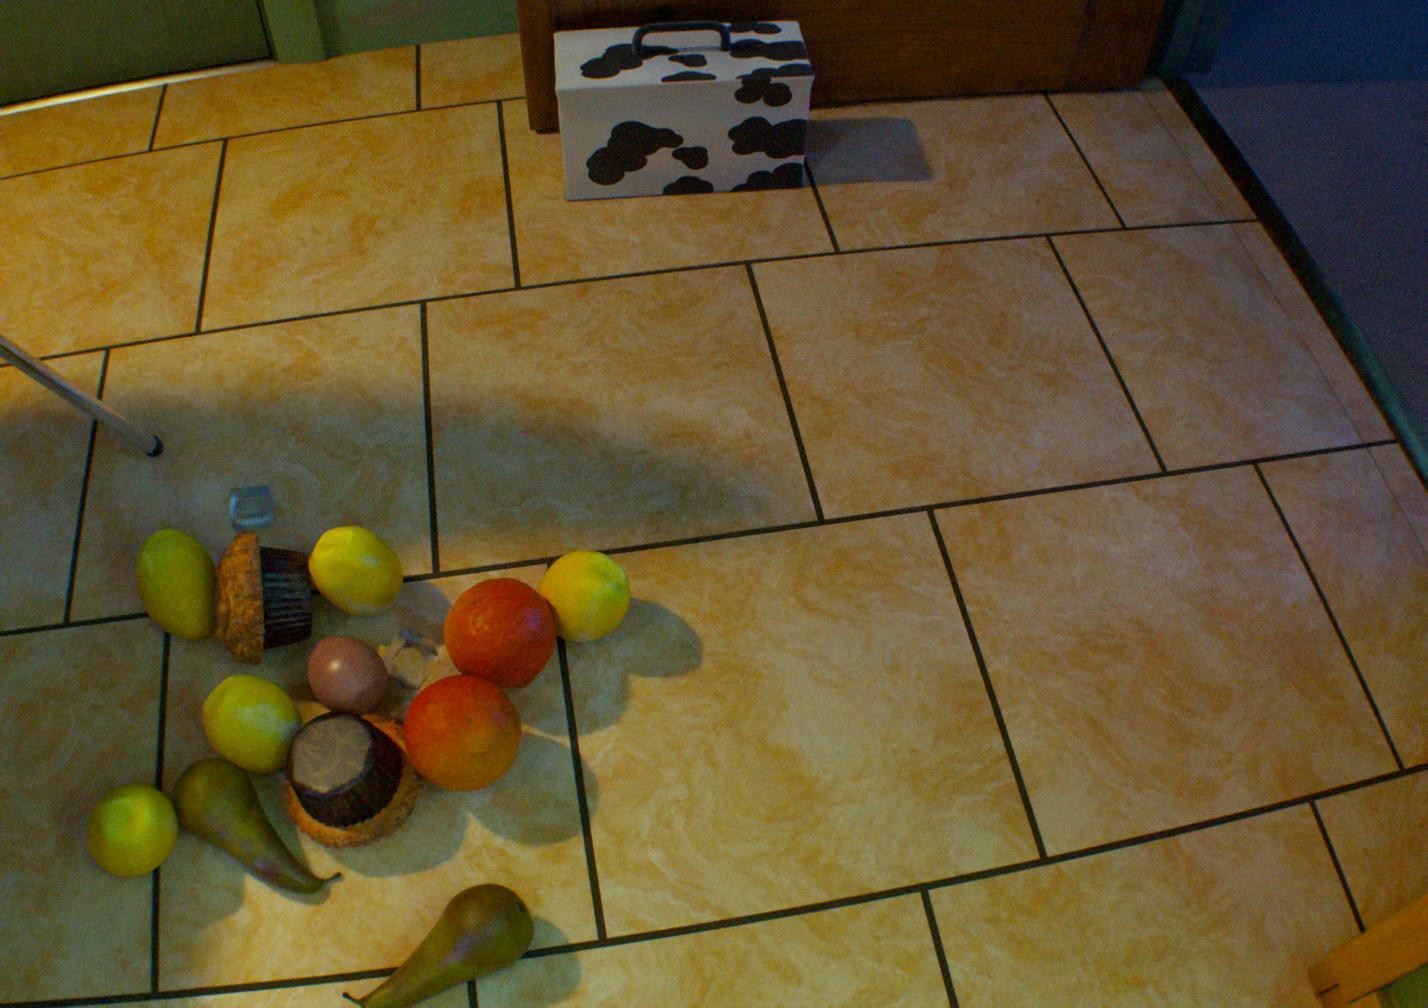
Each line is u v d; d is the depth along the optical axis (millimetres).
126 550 1002
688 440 1087
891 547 1025
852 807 889
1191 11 1370
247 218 1255
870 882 855
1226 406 1131
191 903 825
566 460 1070
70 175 1303
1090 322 1192
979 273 1225
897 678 953
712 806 887
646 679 947
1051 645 973
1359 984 712
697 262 1222
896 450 1086
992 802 892
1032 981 812
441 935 778
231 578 877
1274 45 1526
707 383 1127
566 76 1162
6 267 1211
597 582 896
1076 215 1286
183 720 911
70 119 1369
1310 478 1082
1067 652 969
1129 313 1199
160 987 787
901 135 1357
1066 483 1070
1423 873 855
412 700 930
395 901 835
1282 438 1110
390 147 1326
